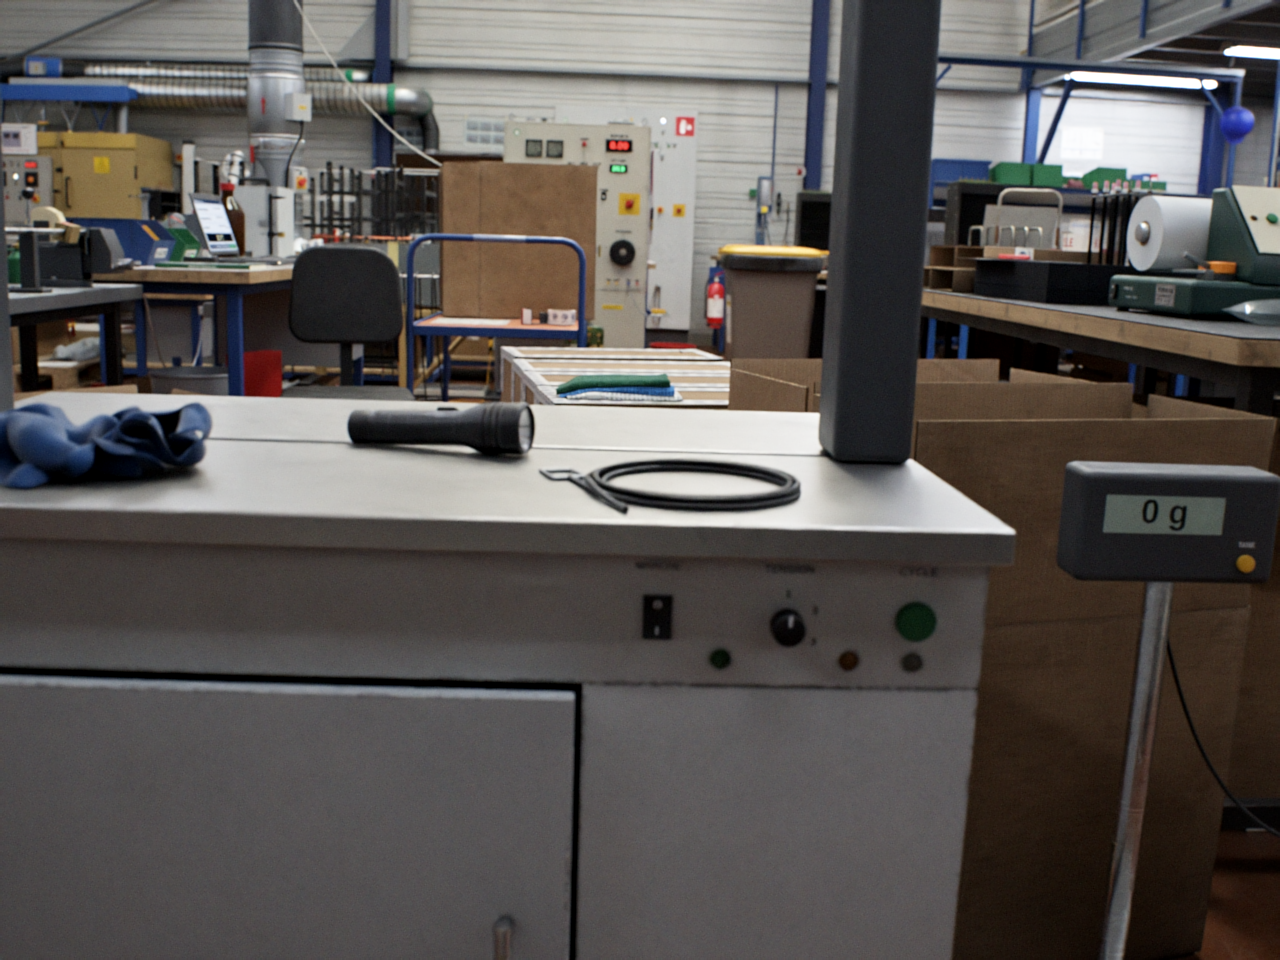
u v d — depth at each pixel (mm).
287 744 836
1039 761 1546
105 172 10719
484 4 11603
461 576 834
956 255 3357
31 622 829
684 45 11740
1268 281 2138
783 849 880
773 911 889
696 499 851
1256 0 7463
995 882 1564
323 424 1180
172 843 847
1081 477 1264
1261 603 2015
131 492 845
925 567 844
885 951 899
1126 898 1368
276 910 859
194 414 921
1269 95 11987
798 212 7420
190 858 850
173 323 6027
